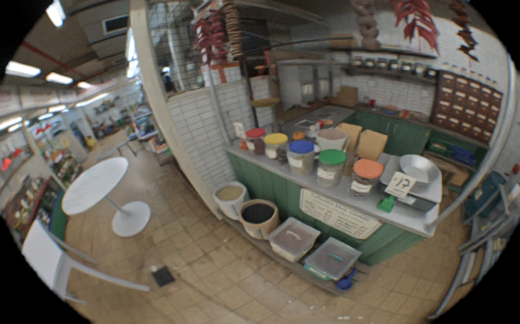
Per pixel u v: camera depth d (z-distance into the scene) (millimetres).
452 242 527
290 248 729
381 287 528
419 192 416
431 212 384
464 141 938
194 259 1015
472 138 727
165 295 618
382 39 1165
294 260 747
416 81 1184
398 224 414
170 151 1022
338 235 749
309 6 1409
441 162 1042
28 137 754
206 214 1507
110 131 5318
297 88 1148
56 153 1770
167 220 1432
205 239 1221
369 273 691
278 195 985
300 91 1146
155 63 663
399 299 338
